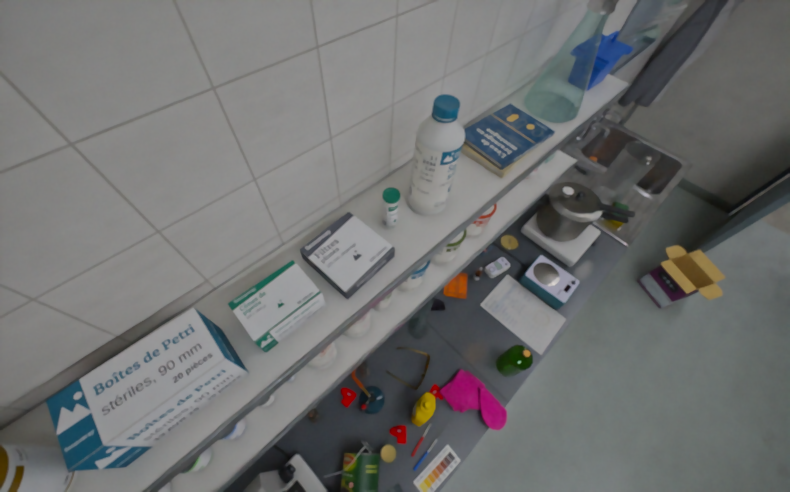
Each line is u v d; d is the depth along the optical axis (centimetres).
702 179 291.1
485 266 147.7
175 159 39.8
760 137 249.0
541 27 83.5
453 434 111.3
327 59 45.7
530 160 81.4
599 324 229.9
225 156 44.2
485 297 139.4
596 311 235.1
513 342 129.3
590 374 211.1
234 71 38.0
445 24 57.9
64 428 38.5
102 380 41.5
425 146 55.6
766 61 225.6
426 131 54.8
